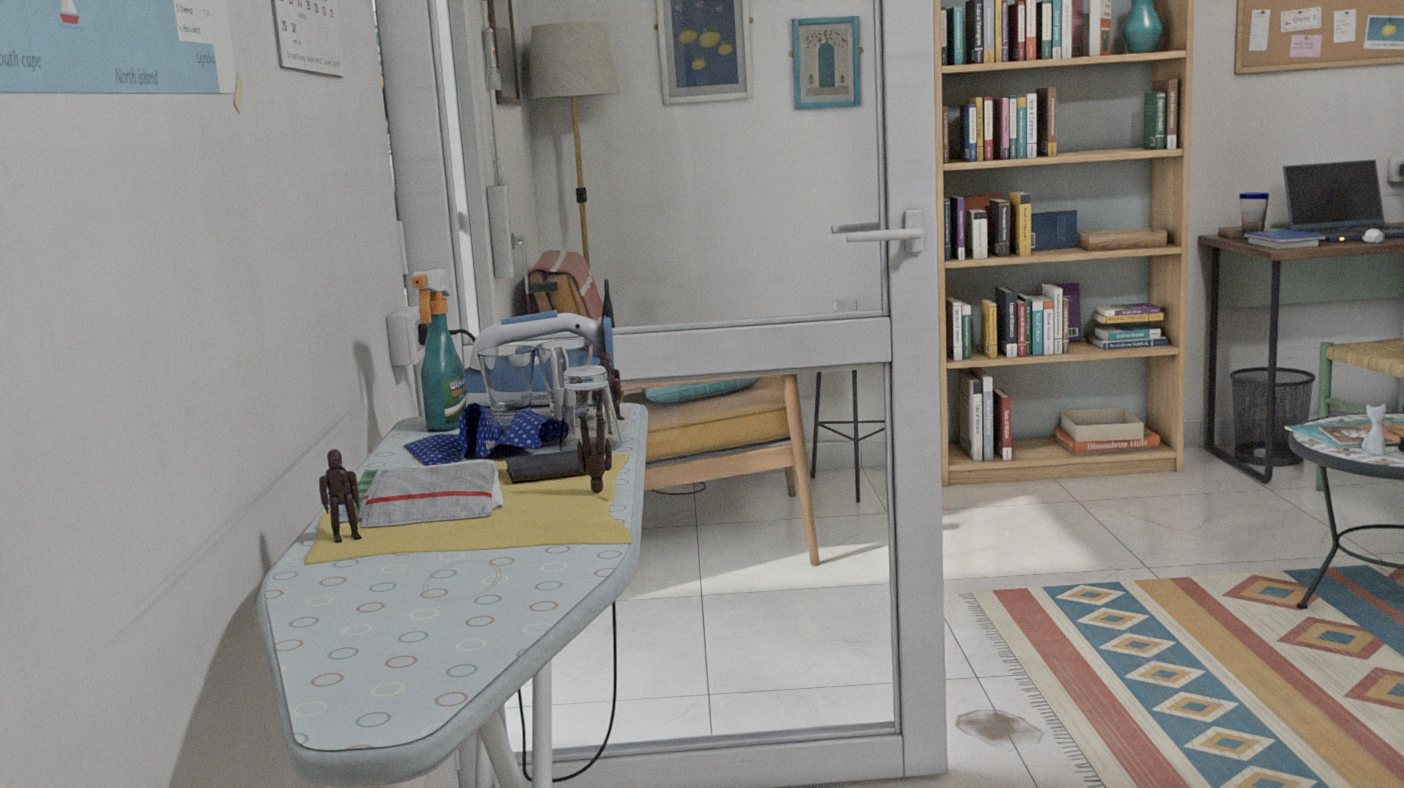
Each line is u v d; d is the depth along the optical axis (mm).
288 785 1424
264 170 1472
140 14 1150
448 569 1246
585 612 1139
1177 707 2695
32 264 932
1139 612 3184
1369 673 2800
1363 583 3286
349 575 1246
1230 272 4414
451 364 1797
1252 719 2628
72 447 974
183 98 1241
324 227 1707
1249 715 2645
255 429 1385
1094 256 4154
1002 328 4280
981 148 4112
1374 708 2647
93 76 1048
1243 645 2969
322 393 1648
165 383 1154
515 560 1260
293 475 1507
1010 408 4280
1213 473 4276
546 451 1663
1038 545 3700
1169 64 4164
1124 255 4155
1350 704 2669
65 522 956
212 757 1211
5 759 858
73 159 1006
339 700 976
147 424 1110
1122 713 2682
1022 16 4021
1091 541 3708
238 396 1339
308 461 1569
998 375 4521
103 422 1028
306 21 1663
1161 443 4408
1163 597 3268
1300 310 4517
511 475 1539
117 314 1065
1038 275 4450
